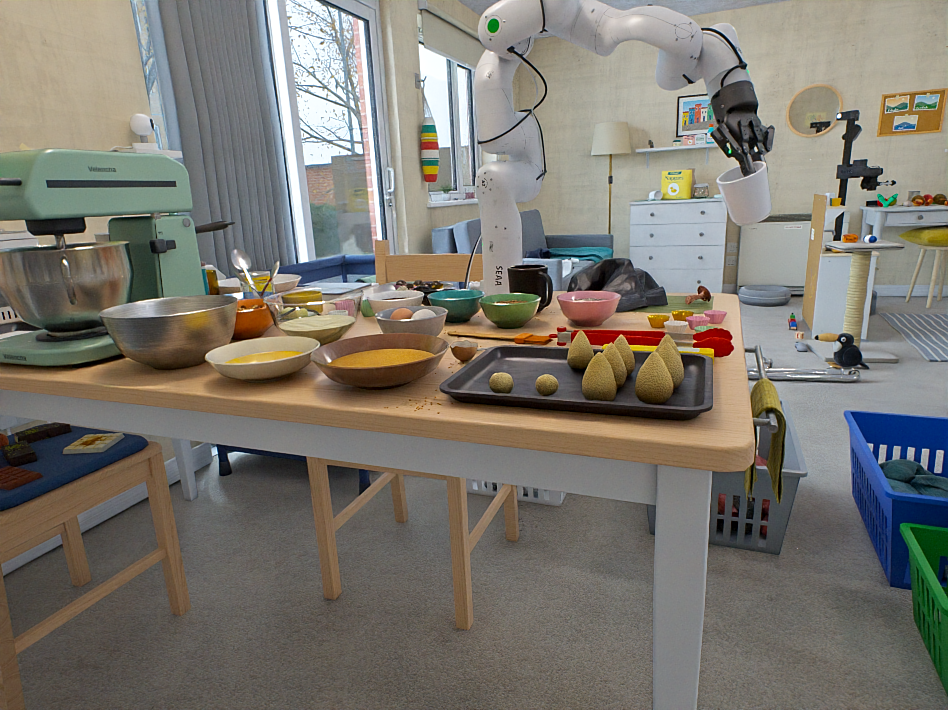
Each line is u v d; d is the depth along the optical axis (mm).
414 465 792
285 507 2052
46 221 1003
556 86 5621
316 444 845
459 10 4410
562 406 688
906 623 1400
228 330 975
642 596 1525
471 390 782
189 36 2155
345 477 2251
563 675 1291
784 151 5090
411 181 3874
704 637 1380
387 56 3603
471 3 4452
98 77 1931
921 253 4669
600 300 1147
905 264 4985
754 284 5283
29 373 976
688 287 5245
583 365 833
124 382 900
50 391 944
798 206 5155
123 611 1568
